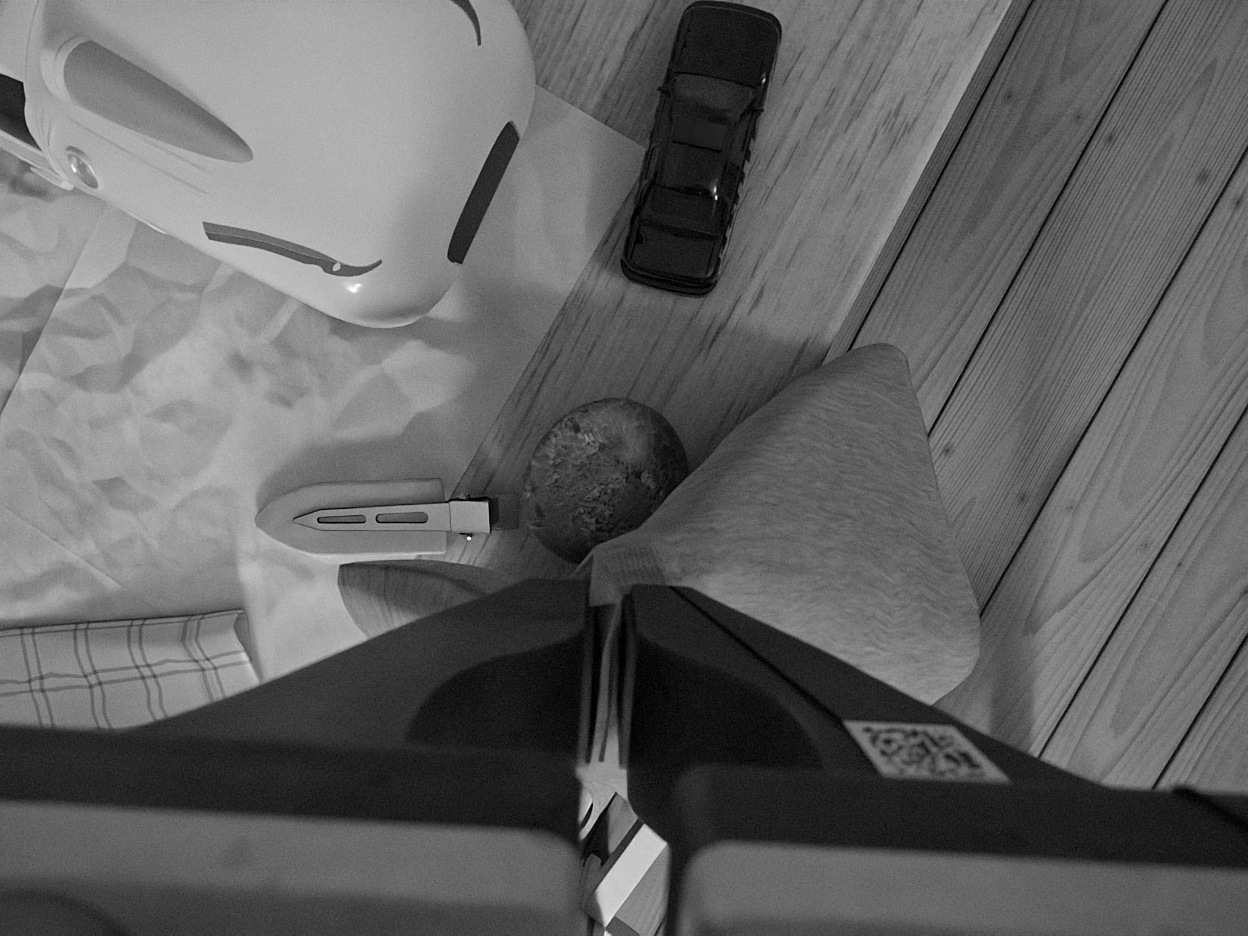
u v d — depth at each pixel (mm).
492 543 238
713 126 197
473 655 74
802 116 219
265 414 244
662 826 81
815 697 68
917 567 166
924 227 932
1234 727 923
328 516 238
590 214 227
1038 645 945
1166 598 924
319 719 58
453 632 80
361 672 68
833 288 220
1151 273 904
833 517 152
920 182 929
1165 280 903
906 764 56
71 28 168
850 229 219
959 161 923
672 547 112
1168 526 918
